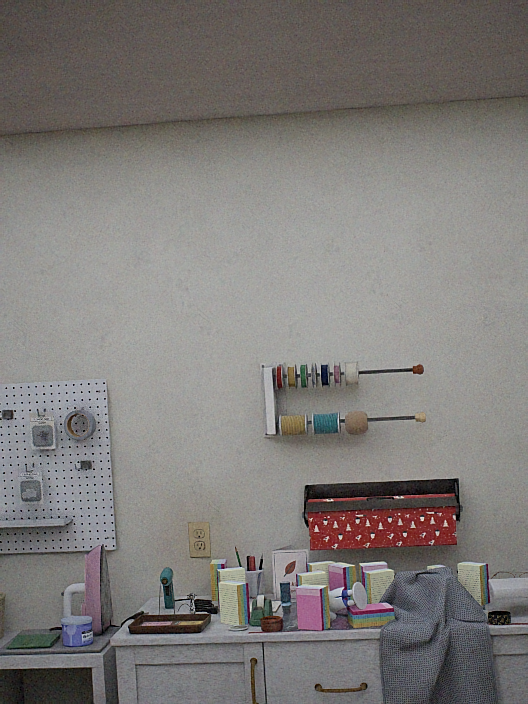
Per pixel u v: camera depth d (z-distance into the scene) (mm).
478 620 3714
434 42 3292
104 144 4354
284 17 2935
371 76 3709
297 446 4306
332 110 4265
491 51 3443
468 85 3939
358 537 4158
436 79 3810
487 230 4218
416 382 4257
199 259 4327
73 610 4407
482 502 4242
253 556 4213
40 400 4378
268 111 4219
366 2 2837
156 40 3095
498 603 3964
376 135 4251
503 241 4214
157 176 4336
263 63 3440
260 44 3205
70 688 4415
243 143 4301
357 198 4263
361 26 3068
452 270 4234
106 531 4364
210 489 4343
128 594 4384
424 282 4246
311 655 3735
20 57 3194
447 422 4249
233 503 4335
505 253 4214
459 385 4241
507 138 4204
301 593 3766
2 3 2668
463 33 3204
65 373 4389
